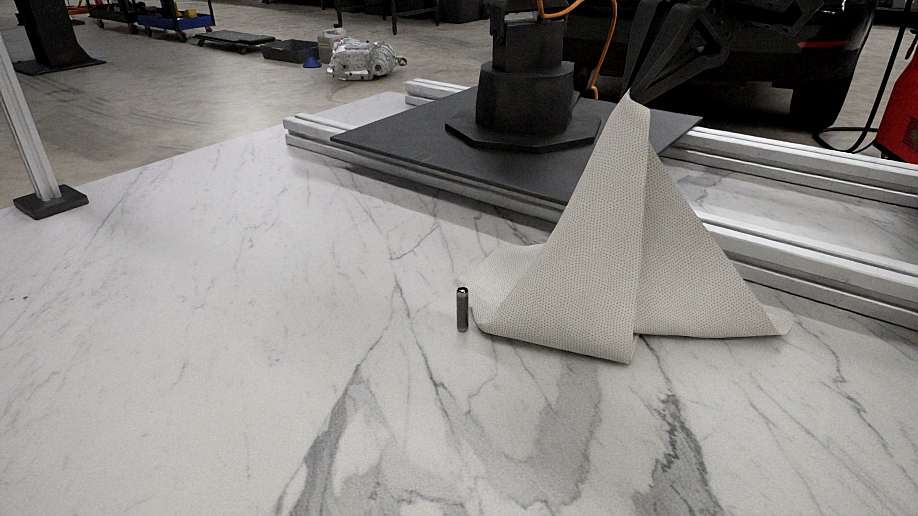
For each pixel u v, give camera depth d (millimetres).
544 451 373
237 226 655
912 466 361
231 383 431
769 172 758
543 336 448
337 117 1021
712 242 450
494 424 394
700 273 454
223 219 671
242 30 6972
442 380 432
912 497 341
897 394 415
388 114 1034
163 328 491
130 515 335
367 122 993
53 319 503
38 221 671
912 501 339
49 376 440
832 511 334
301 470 362
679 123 821
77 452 376
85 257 597
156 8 7084
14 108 640
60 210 689
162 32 6892
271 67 5156
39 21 5015
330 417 401
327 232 641
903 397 413
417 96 1076
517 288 458
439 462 366
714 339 472
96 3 7702
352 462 367
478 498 343
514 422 395
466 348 464
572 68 763
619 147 431
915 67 2652
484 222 659
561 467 362
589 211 439
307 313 508
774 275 529
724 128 3539
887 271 484
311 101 4158
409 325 491
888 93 4214
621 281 434
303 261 586
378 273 565
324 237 631
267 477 358
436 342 471
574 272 440
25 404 414
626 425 392
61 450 377
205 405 412
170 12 6647
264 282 552
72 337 481
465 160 701
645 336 476
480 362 449
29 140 664
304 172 796
